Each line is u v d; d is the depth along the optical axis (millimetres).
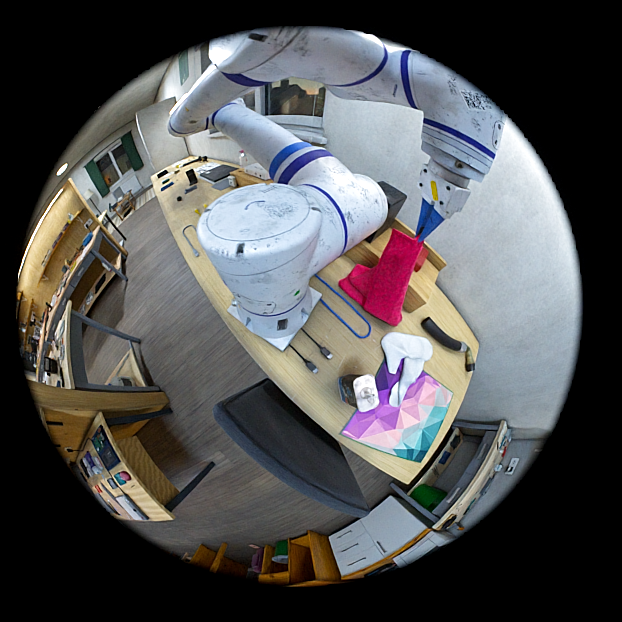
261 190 178
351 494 153
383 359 391
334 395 352
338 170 212
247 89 56
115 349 975
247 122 197
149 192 2450
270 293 208
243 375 1083
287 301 253
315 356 390
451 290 469
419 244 236
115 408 360
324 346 401
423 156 240
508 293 229
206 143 888
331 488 156
